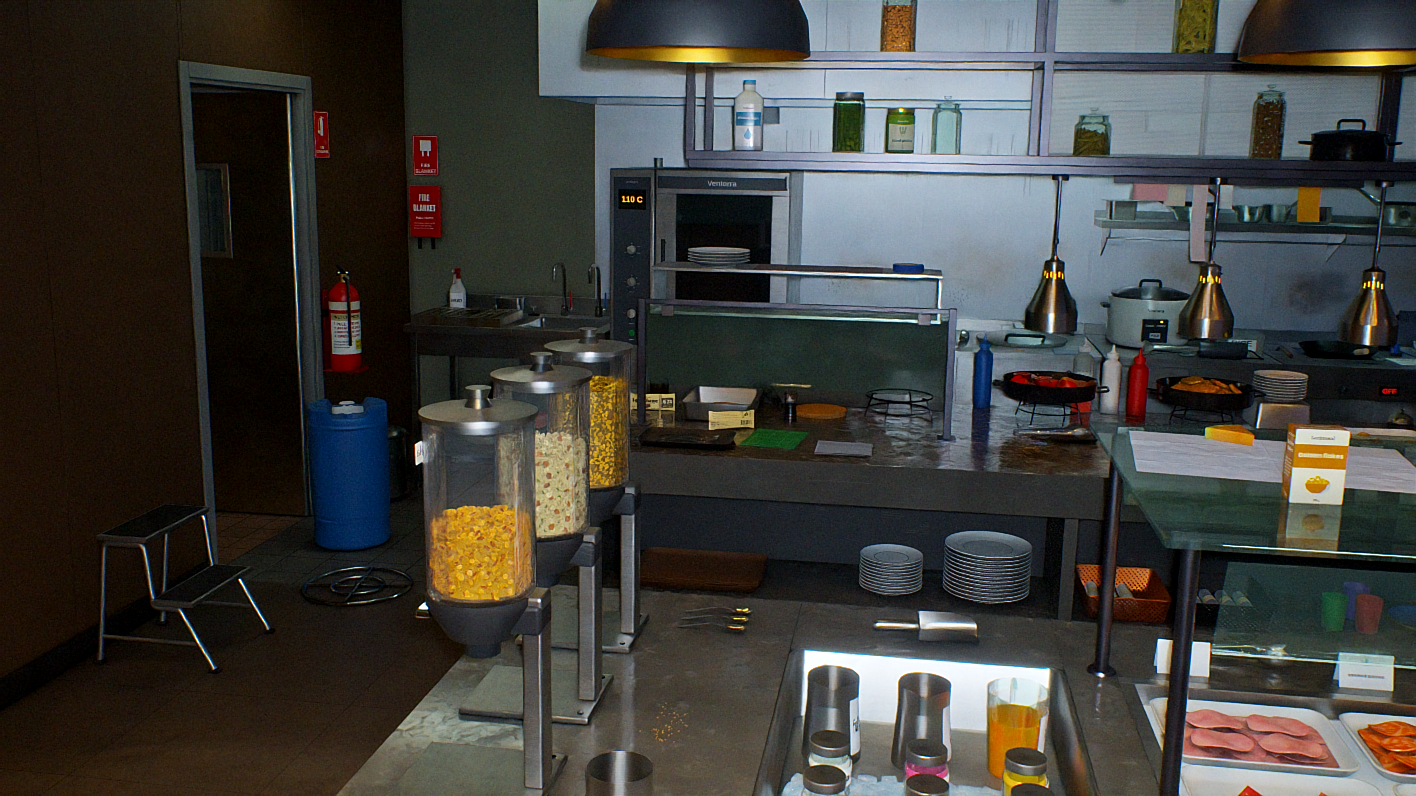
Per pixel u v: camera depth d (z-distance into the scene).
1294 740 2.051
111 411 4.622
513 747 1.955
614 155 6.993
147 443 4.851
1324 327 6.563
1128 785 1.868
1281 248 6.527
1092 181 6.616
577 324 7.038
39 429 4.242
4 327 4.056
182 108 4.963
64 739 3.916
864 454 3.866
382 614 5.001
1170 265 6.629
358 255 6.623
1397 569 3.999
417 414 6.769
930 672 2.319
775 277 6.202
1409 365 5.864
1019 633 2.455
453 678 2.204
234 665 4.491
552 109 7.002
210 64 5.143
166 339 4.945
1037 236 6.710
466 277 7.257
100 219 4.510
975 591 3.909
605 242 7.090
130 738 3.930
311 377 6.188
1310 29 1.651
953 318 4.027
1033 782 1.907
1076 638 2.434
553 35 5.728
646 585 4.033
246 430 6.247
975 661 2.311
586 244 7.109
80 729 3.984
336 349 6.223
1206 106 4.482
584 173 7.038
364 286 6.713
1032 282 6.757
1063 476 3.675
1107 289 6.702
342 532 5.741
